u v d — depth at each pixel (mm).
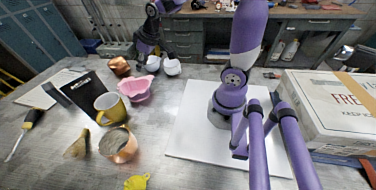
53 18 2035
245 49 287
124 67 715
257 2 233
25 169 427
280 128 491
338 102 383
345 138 316
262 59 2011
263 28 263
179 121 512
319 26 1446
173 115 550
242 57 300
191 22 1618
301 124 396
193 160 419
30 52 1811
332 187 364
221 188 373
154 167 417
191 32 1707
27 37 1769
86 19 2474
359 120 341
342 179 376
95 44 2579
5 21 1572
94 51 2655
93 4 2184
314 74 472
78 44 2447
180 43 1842
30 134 515
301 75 471
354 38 2035
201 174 398
